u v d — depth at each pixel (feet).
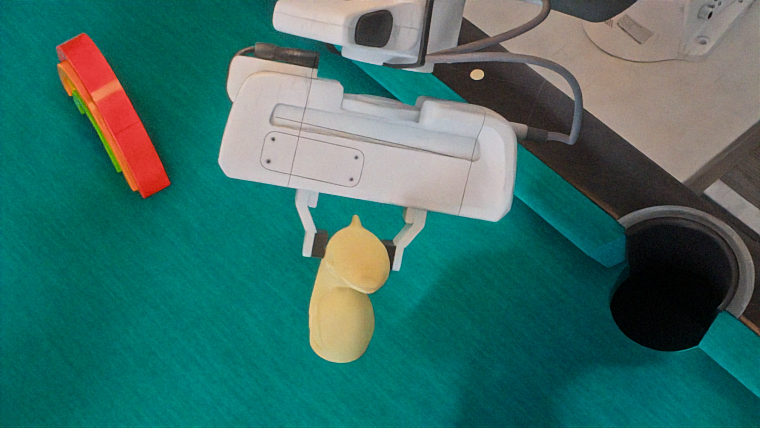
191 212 4.519
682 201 4.306
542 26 5.376
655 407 4.088
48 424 4.136
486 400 4.122
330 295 3.285
